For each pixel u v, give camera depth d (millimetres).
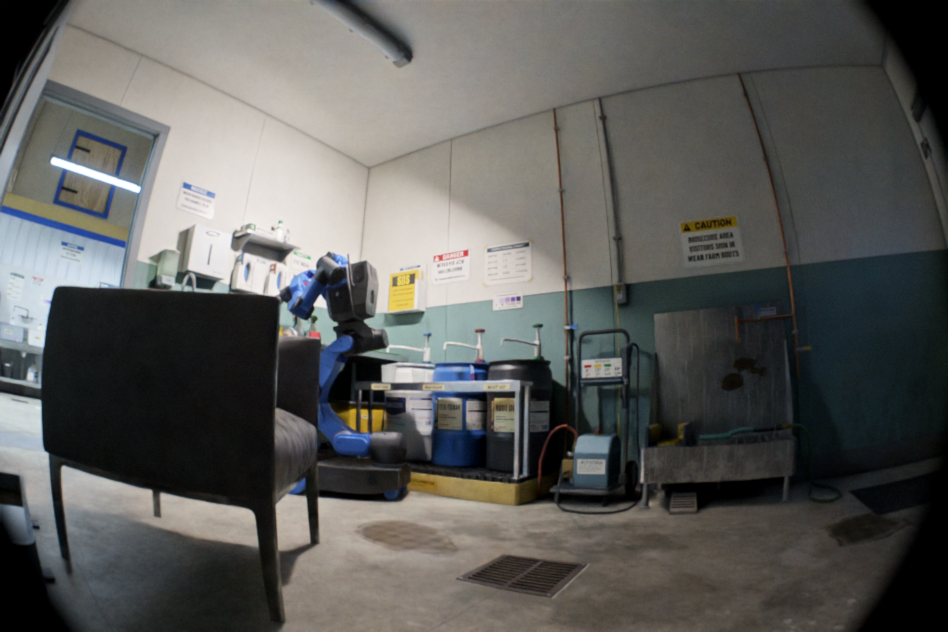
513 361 2615
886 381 1696
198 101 2644
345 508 2015
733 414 2218
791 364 2086
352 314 2528
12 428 1908
